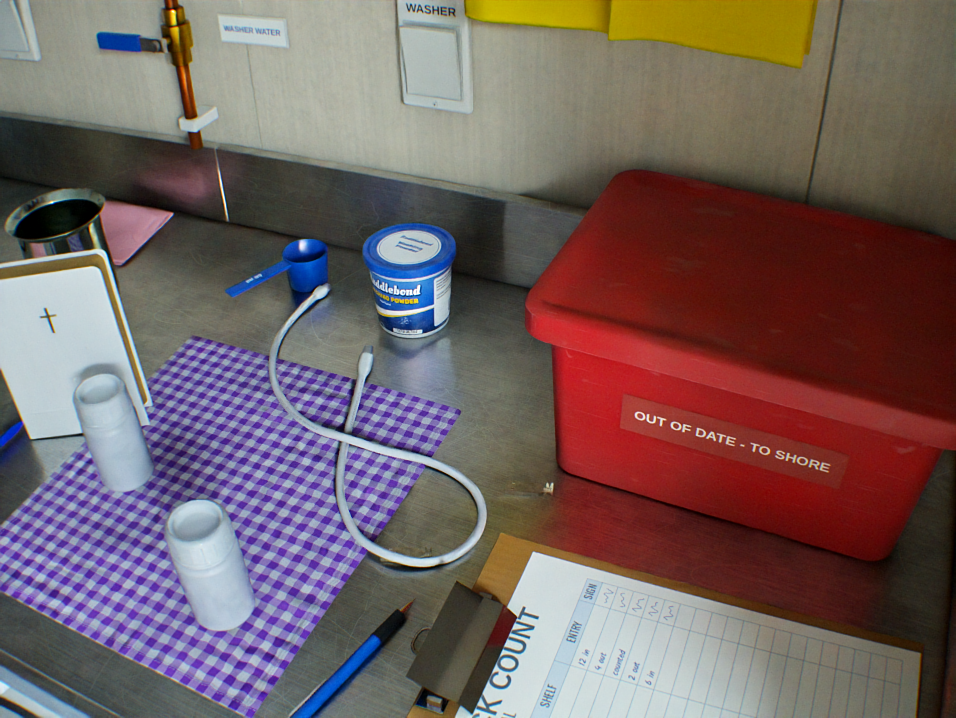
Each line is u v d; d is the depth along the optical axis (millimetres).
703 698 599
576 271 704
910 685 596
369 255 879
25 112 1173
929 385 594
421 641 645
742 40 672
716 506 719
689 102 810
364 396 850
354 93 949
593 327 642
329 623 657
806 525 690
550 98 864
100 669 623
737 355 616
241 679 619
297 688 615
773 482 677
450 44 847
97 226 901
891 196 780
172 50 946
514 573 688
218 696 608
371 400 846
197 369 885
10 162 1211
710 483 706
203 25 971
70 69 1092
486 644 627
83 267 713
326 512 740
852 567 685
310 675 623
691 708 593
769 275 698
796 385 595
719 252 724
